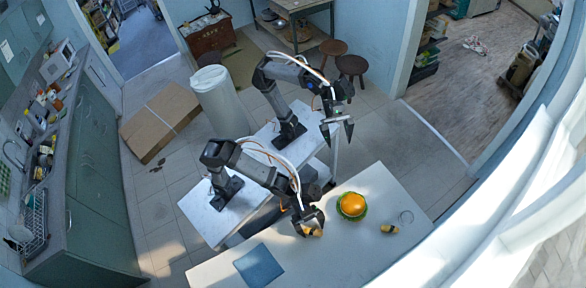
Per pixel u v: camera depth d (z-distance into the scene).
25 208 0.975
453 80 2.369
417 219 0.938
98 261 1.129
